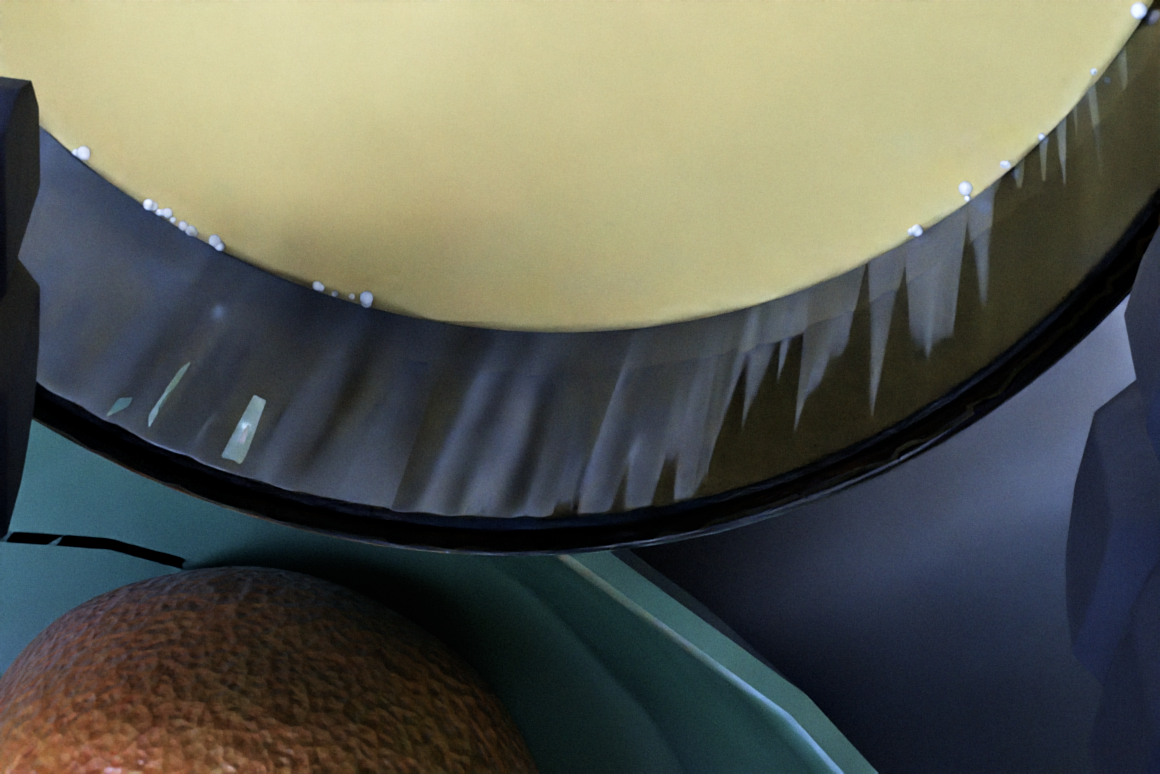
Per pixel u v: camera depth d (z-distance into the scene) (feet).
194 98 0.471
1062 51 0.437
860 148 0.452
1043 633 0.894
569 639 0.885
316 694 0.806
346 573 0.894
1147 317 0.318
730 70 0.449
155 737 0.791
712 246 0.466
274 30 0.462
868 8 0.439
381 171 0.471
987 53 0.439
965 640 0.901
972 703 0.912
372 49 0.460
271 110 0.469
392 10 0.456
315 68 0.464
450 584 0.885
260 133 0.472
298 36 0.461
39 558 0.916
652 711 0.889
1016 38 0.437
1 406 0.314
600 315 0.476
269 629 0.826
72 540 0.910
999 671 0.904
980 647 0.901
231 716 0.794
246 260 0.484
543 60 0.455
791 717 0.641
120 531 0.904
